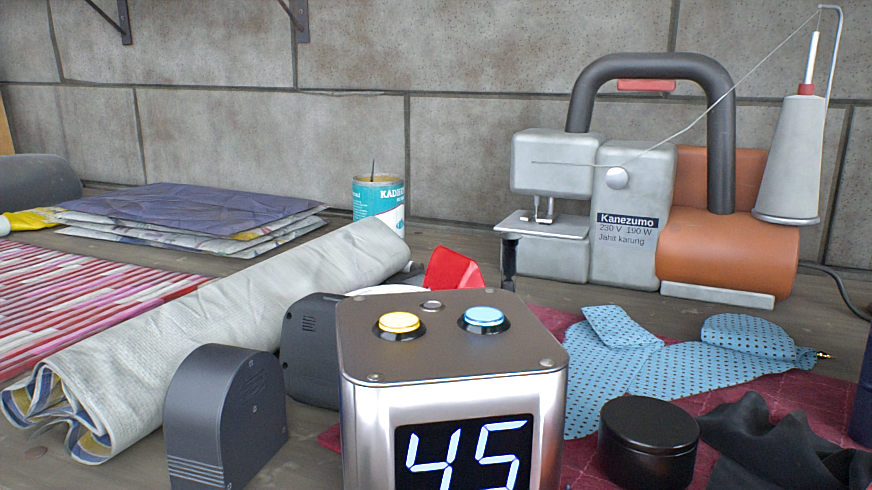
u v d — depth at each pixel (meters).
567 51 0.885
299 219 0.959
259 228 0.886
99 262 0.824
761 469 0.400
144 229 0.925
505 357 0.334
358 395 0.310
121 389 0.419
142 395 0.425
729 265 0.685
